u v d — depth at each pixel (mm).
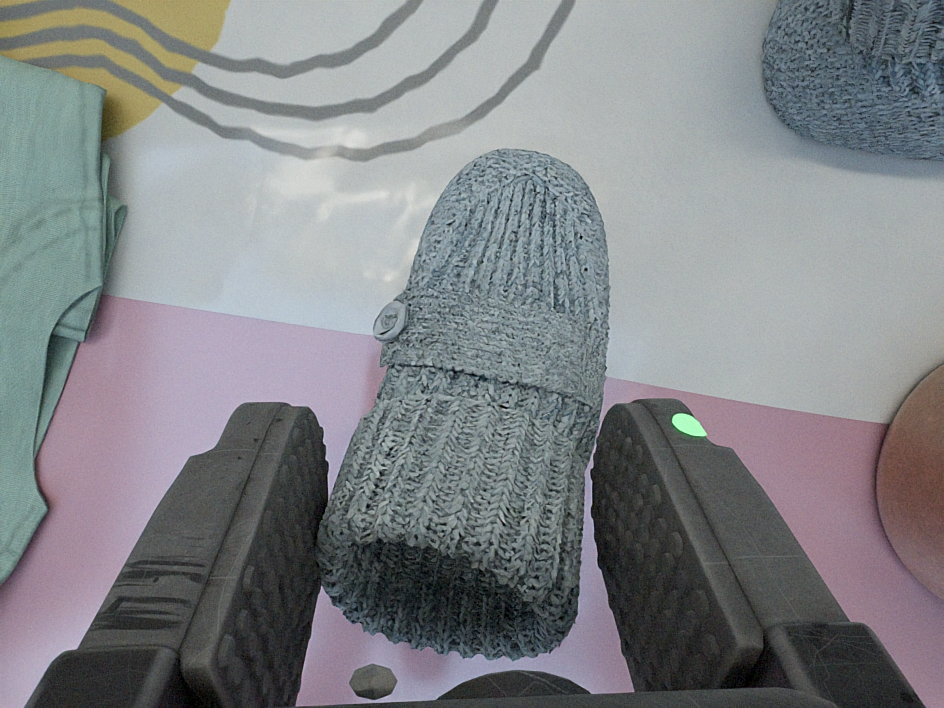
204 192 155
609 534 102
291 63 152
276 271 157
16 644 165
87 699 50
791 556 67
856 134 145
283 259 157
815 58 136
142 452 162
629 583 91
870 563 171
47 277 147
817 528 170
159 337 159
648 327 162
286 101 153
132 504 163
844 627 58
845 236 162
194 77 152
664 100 157
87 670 52
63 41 151
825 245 162
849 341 164
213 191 155
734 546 68
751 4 155
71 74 152
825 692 53
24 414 157
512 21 154
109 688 51
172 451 162
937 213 162
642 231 160
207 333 159
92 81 152
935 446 146
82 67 152
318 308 159
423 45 154
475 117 156
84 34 151
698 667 66
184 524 68
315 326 159
